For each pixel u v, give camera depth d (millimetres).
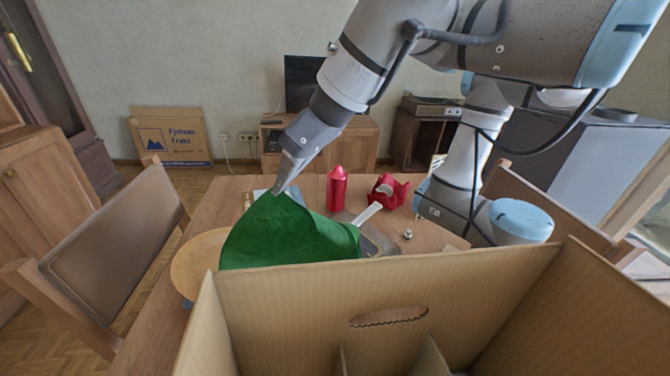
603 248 525
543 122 1283
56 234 1333
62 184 1374
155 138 2242
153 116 2216
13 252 1132
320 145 280
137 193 602
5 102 1261
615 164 1194
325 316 255
